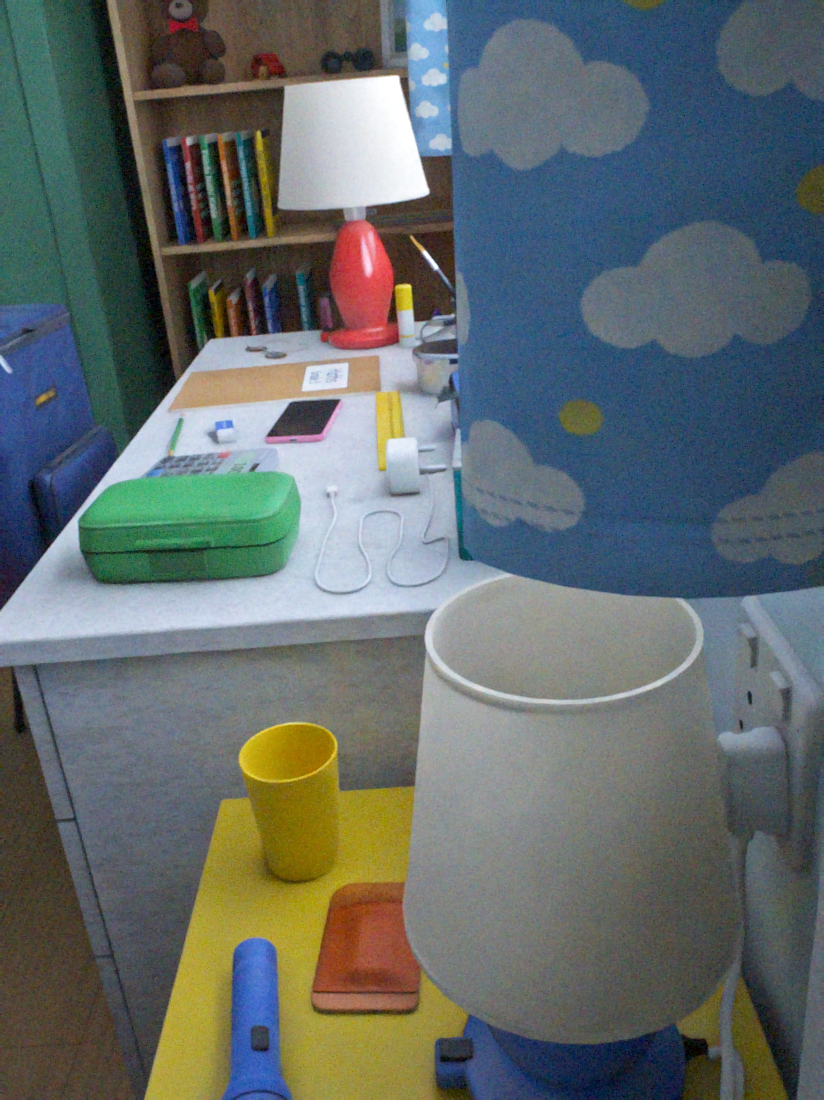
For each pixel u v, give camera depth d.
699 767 0.464
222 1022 0.659
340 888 0.756
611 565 0.225
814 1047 0.394
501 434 0.227
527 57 0.187
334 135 1.488
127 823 0.914
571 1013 0.472
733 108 0.179
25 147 2.165
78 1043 1.327
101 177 2.363
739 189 0.184
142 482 0.958
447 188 2.711
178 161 2.521
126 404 2.420
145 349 2.622
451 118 0.210
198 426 1.335
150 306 2.703
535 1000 0.474
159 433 1.321
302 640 0.827
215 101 2.620
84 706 0.863
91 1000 1.390
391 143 1.513
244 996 0.638
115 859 0.931
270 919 0.738
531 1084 0.572
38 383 1.467
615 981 0.467
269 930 0.729
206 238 2.567
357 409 1.347
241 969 0.661
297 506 0.942
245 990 0.643
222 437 1.256
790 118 0.179
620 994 0.469
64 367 1.541
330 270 1.647
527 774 0.442
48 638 0.825
